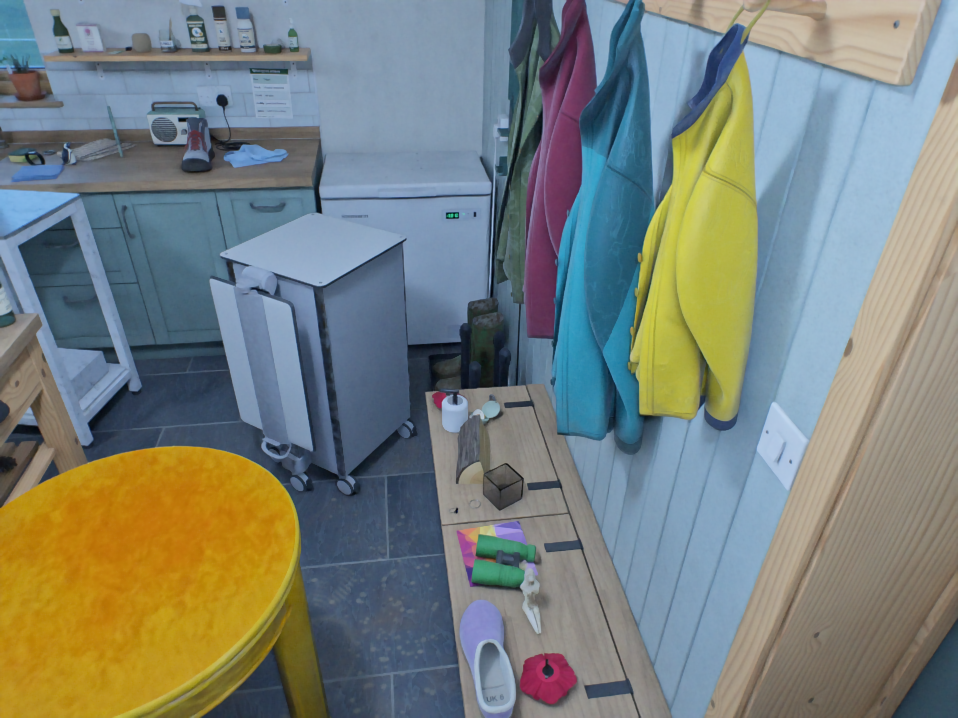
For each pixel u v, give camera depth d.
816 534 0.809
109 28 2.848
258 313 1.992
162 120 2.960
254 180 2.683
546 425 2.080
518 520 1.743
